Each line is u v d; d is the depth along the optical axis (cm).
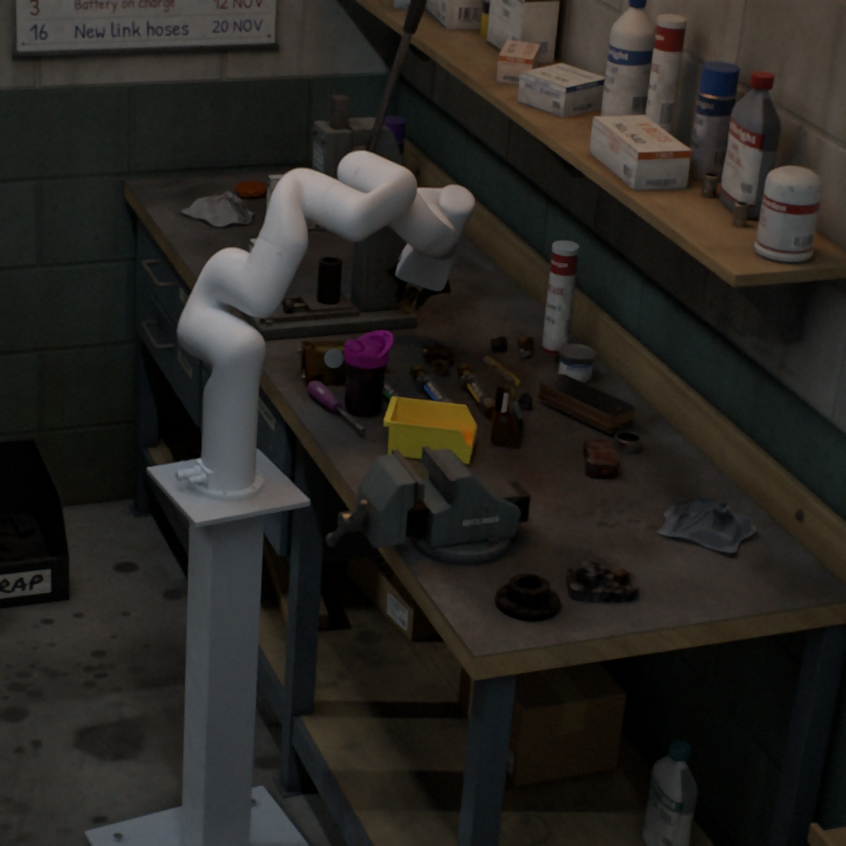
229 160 498.3
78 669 456.0
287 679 410.3
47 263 492.9
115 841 399.2
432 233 370.0
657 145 346.8
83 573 494.1
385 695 420.4
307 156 505.7
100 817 408.2
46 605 479.7
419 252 374.7
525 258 438.6
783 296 336.7
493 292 438.2
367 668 429.2
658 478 363.1
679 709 396.9
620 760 405.1
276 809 412.1
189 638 373.7
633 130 353.6
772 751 364.8
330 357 387.4
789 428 348.4
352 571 459.7
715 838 388.2
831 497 338.2
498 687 311.1
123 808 411.4
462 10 432.6
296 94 497.0
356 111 504.8
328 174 399.3
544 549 336.8
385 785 392.2
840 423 333.4
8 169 479.0
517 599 316.7
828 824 349.4
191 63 483.9
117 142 485.9
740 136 333.4
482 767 317.0
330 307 412.5
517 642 309.9
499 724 314.4
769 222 317.7
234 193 483.9
